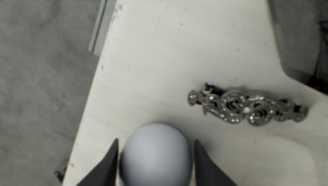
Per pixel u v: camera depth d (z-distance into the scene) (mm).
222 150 242
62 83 1315
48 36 1212
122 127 252
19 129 1514
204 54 205
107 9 220
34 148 1560
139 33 207
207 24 194
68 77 1292
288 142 226
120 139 259
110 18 223
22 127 1502
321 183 238
